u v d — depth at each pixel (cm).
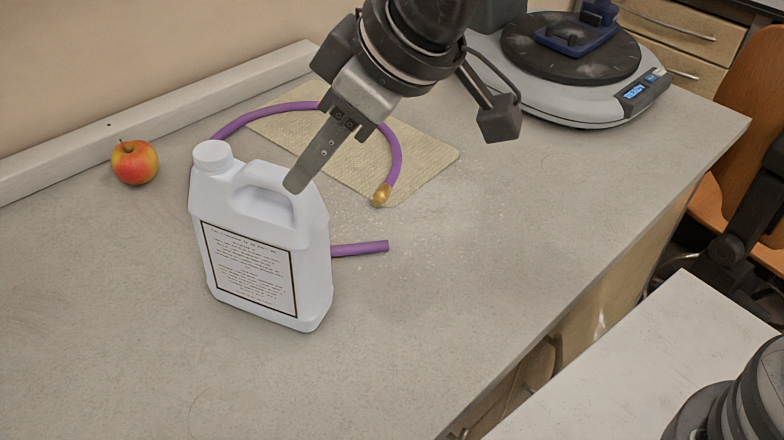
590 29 101.5
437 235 77.4
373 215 79.6
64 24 76.3
